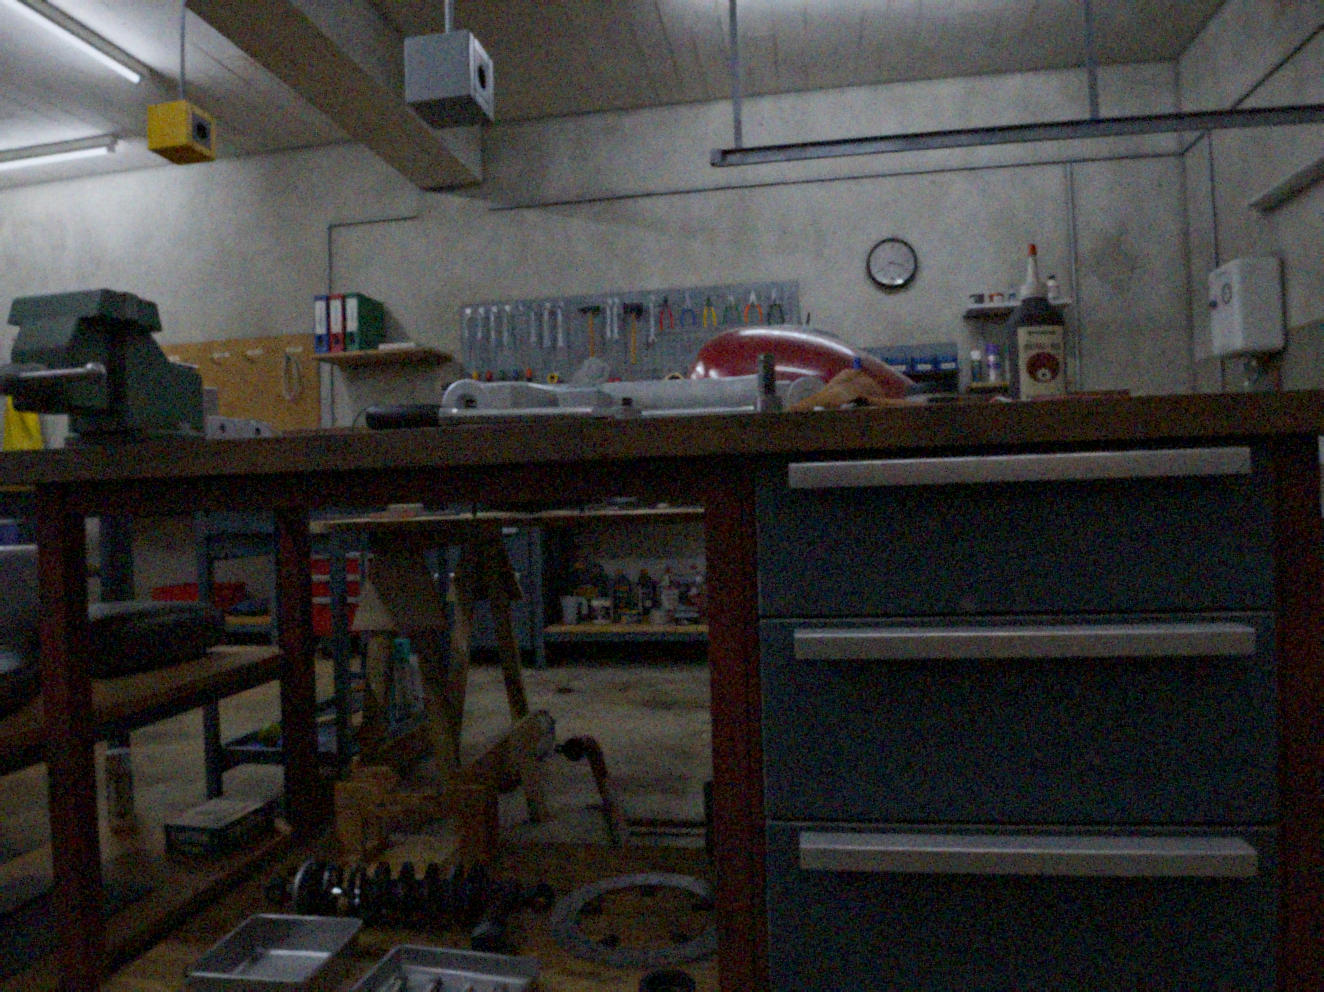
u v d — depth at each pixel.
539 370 4.723
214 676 1.579
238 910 1.273
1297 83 3.163
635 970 1.089
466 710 3.329
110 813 1.802
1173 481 0.819
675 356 4.599
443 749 1.722
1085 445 0.833
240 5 2.961
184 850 1.673
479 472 0.959
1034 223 4.310
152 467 0.966
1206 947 0.813
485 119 1.441
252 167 5.030
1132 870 0.793
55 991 1.196
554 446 0.888
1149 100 4.215
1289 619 0.818
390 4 3.561
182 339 5.106
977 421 0.819
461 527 1.632
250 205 5.032
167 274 5.125
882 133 4.433
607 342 4.660
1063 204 4.286
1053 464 0.806
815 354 1.638
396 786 2.444
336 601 2.140
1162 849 0.794
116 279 5.185
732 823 0.908
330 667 4.290
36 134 4.588
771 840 0.883
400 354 4.616
